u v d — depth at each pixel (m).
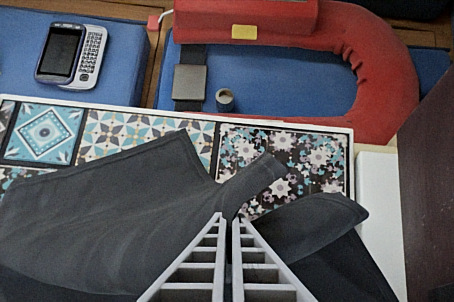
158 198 0.297
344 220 0.214
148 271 0.192
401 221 0.311
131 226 0.216
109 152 0.326
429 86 0.771
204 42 0.765
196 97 0.736
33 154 0.324
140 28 0.813
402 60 0.722
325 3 0.766
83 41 0.770
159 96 0.758
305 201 0.211
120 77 0.765
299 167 0.325
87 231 0.243
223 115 0.681
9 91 0.746
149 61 0.866
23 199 0.301
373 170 0.326
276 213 0.205
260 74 0.772
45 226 0.274
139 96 0.797
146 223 0.210
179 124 0.337
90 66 0.754
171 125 0.336
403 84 0.702
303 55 0.792
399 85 0.701
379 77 0.710
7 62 0.768
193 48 0.784
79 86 0.739
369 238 0.306
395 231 0.308
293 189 0.318
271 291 0.096
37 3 0.912
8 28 0.798
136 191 0.309
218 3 0.706
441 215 0.251
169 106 0.746
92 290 0.221
